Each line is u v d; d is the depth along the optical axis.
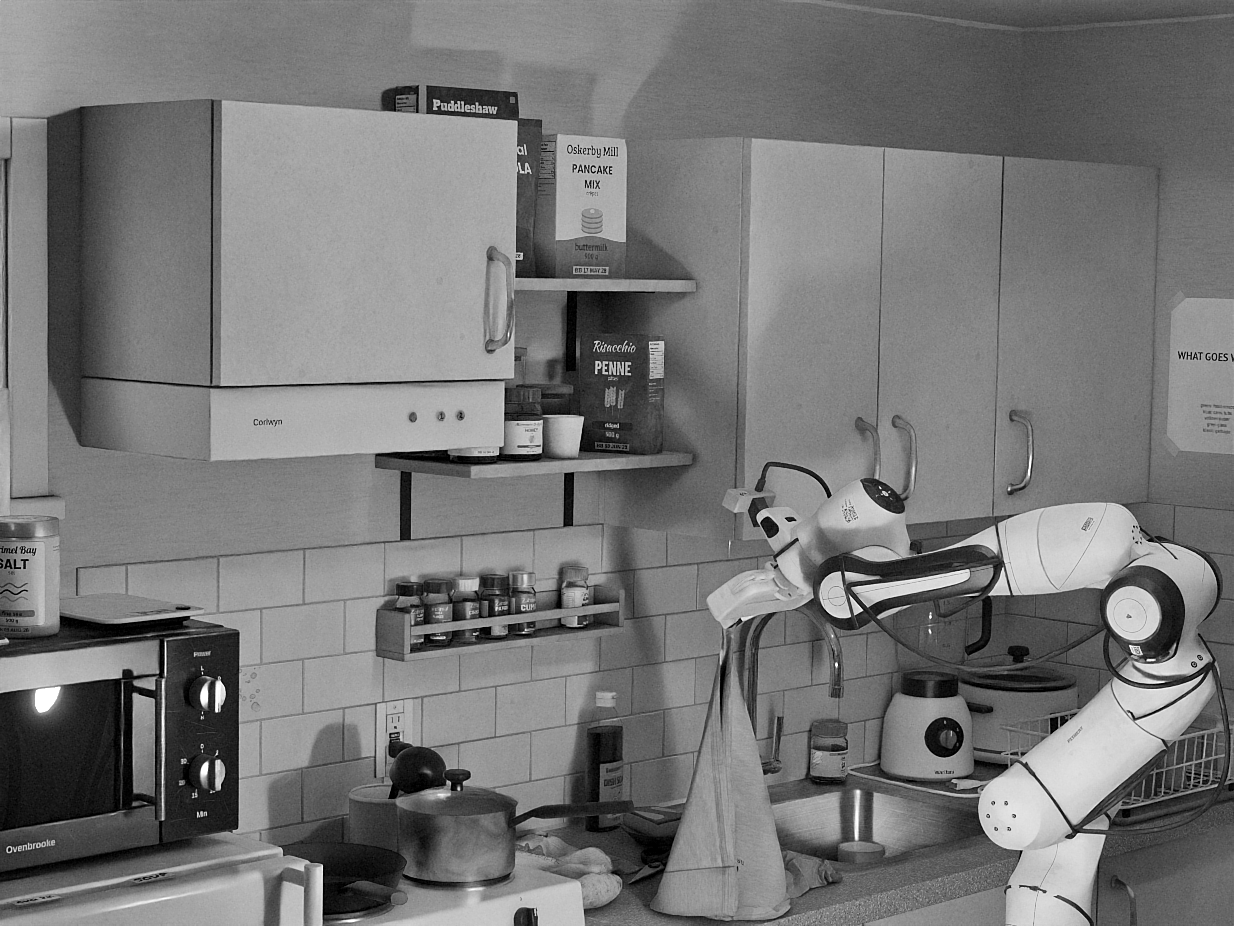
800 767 4.411
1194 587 3.046
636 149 3.919
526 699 3.926
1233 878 4.379
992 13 4.476
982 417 4.198
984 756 4.529
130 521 3.388
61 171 3.274
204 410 3.111
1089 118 4.633
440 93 3.619
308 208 3.164
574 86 3.917
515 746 3.916
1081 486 4.417
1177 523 4.526
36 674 2.752
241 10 3.458
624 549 4.058
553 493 3.946
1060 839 3.174
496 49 3.796
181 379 3.144
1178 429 4.523
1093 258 4.395
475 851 3.286
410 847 3.304
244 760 3.543
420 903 3.216
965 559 3.137
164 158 3.150
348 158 3.204
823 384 3.900
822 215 3.870
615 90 3.981
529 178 3.630
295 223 3.152
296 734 3.606
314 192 3.169
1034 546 3.124
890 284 4.000
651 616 4.116
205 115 3.082
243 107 3.083
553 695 3.967
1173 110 4.502
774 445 3.828
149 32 3.355
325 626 3.630
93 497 3.343
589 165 3.722
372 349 3.254
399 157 3.264
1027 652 4.587
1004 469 4.252
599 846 3.868
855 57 4.393
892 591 3.182
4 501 2.953
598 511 4.020
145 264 3.191
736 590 3.323
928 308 4.074
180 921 2.768
